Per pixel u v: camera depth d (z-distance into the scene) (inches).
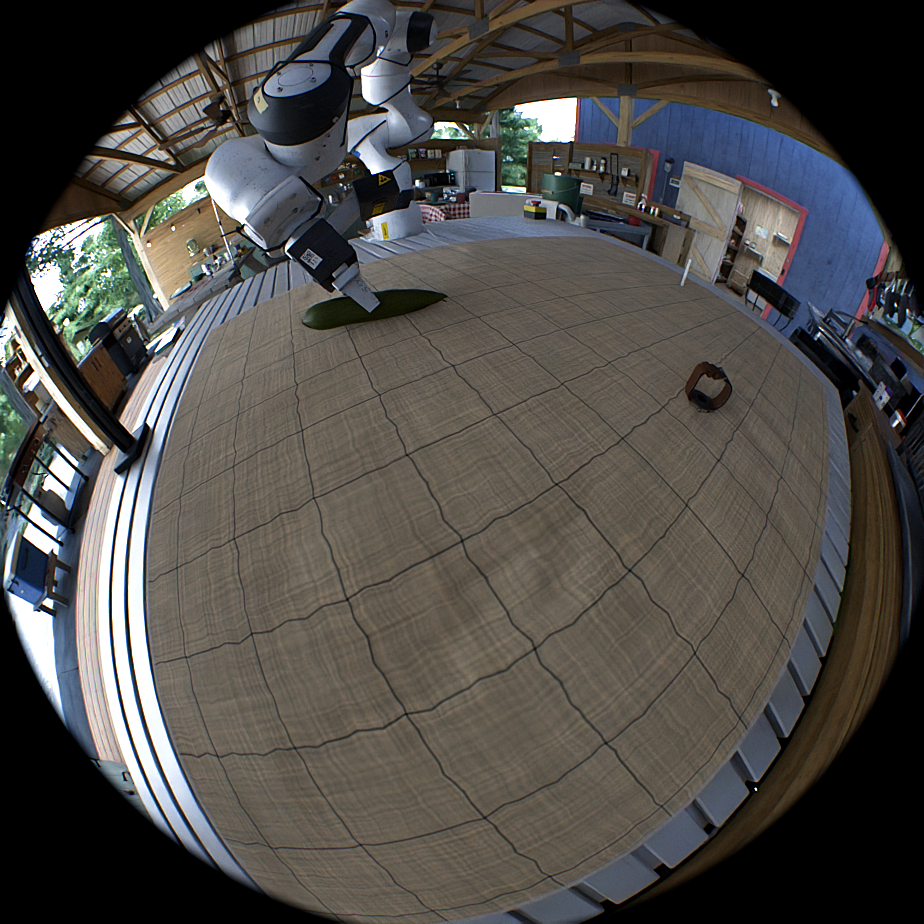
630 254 22.82
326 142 6.02
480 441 7.65
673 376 9.46
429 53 48.36
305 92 3.03
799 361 12.51
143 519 6.09
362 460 7.39
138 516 6.14
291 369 10.29
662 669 3.94
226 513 6.39
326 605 5.14
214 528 6.09
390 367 9.76
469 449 7.51
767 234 91.91
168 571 5.10
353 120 13.34
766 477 6.41
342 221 9.01
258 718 3.34
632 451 7.29
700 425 7.87
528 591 5.32
